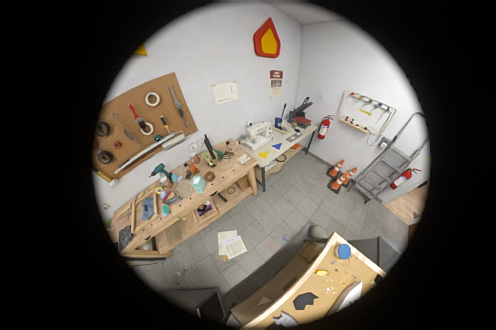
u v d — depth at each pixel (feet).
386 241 1.397
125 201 1.977
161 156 2.605
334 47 2.423
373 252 1.604
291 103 5.784
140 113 1.539
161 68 1.350
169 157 2.845
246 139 4.755
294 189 5.563
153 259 2.125
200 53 1.715
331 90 3.895
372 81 2.230
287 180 6.026
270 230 4.109
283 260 3.129
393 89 1.728
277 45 2.676
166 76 1.530
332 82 3.604
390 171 3.144
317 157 7.075
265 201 5.168
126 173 1.787
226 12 1.161
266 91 4.086
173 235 3.091
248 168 3.174
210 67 2.160
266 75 3.534
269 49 2.628
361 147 4.138
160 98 1.742
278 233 3.987
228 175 2.891
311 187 5.557
